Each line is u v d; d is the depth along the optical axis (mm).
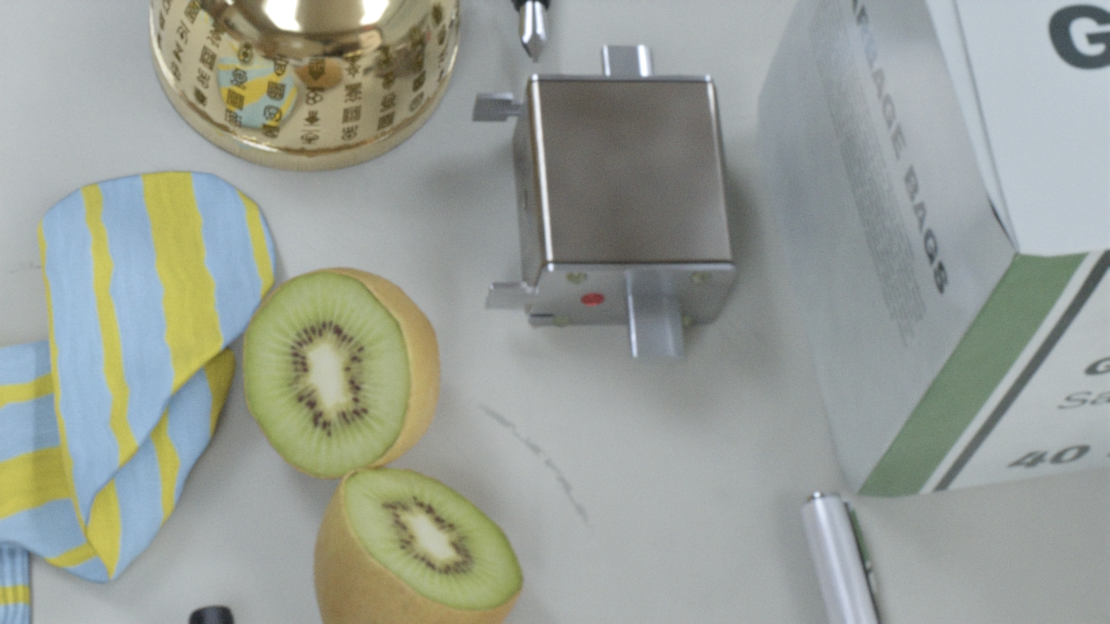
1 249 607
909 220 521
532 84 599
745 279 607
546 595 566
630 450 584
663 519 576
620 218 581
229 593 565
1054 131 486
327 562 537
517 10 639
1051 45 496
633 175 587
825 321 582
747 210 616
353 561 529
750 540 574
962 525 576
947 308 506
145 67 633
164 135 623
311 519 575
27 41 636
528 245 595
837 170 562
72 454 564
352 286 560
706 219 582
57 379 575
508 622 563
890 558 572
